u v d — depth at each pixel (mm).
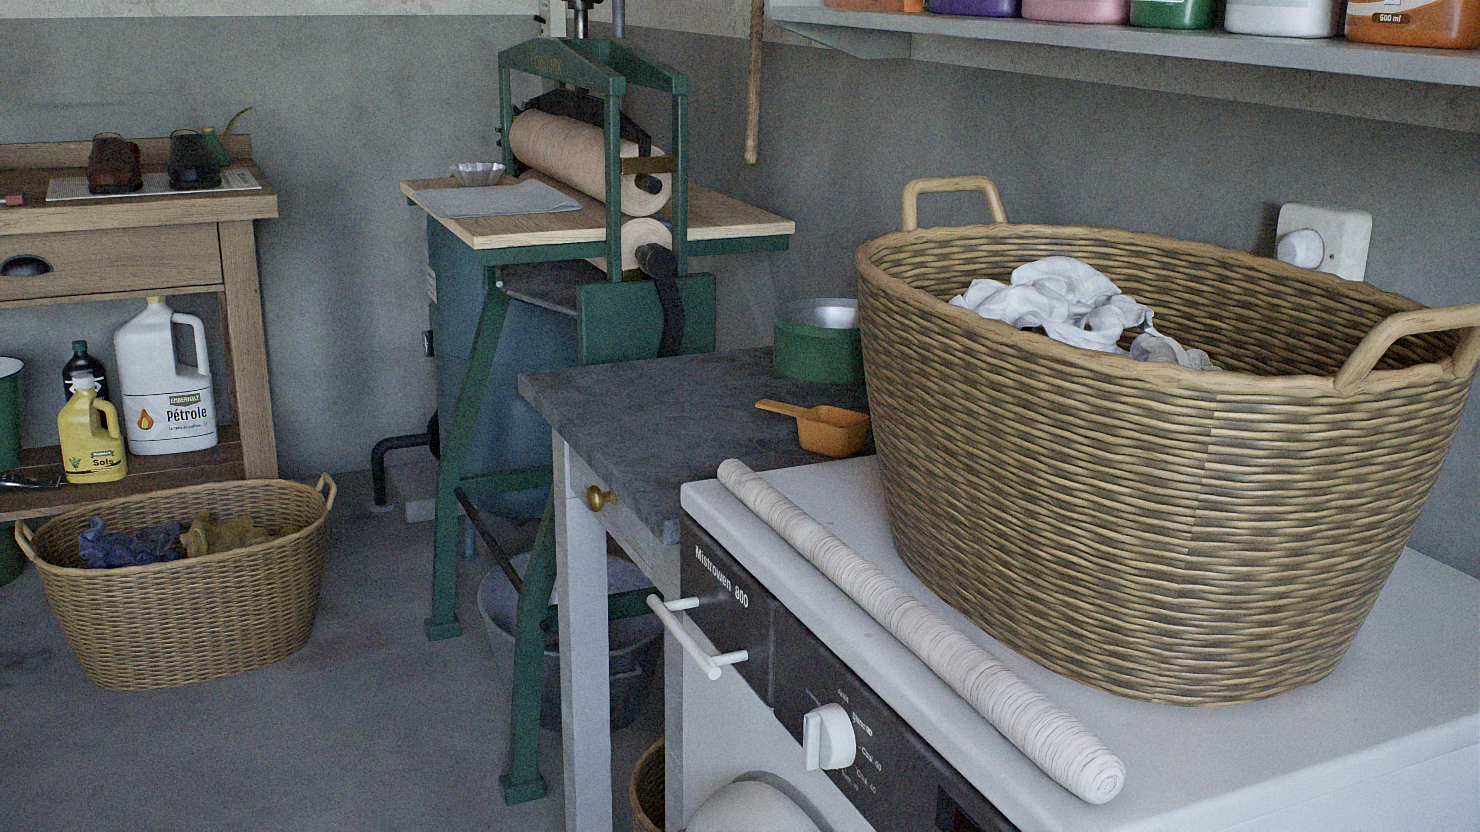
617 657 2273
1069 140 1533
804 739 970
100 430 2917
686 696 1310
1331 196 1200
